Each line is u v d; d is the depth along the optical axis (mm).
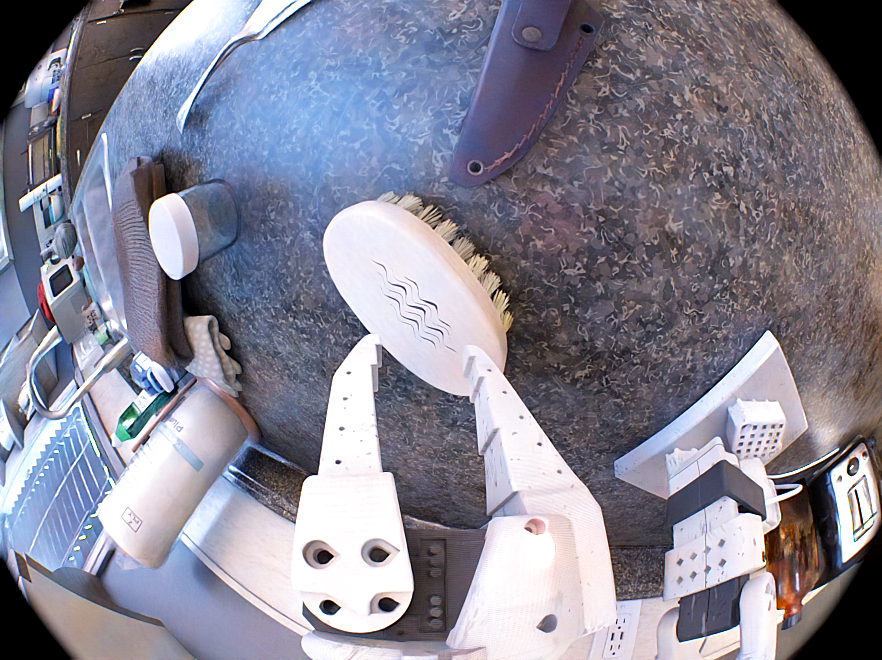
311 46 85
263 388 285
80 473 292
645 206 94
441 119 101
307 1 62
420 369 138
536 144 97
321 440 305
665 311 115
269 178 139
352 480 51
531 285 134
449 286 108
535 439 76
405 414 222
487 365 98
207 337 226
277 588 256
